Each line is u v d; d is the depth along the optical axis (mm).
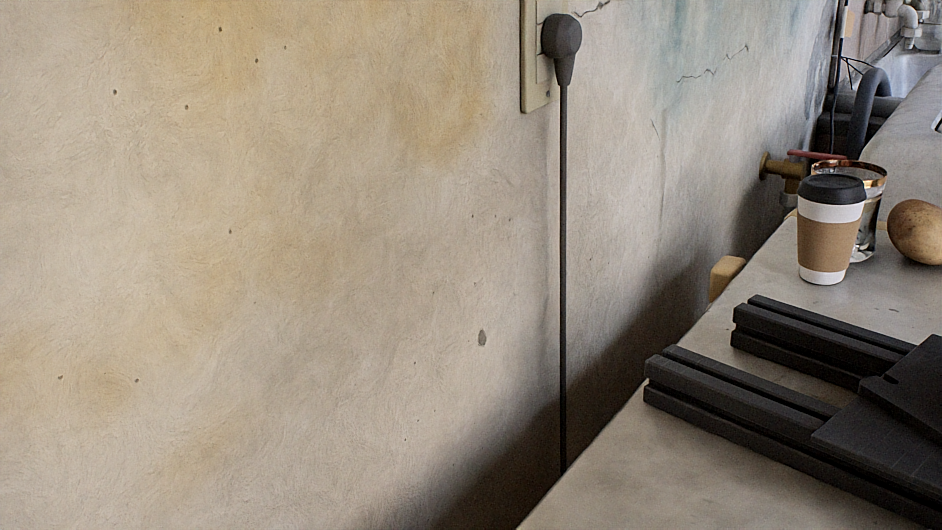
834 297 948
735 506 651
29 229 419
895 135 1193
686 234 1226
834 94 1712
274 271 562
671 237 1176
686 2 1064
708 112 1207
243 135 520
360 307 643
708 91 1191
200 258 510
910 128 1220
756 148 1439
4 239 410
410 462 739
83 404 462
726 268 1033
